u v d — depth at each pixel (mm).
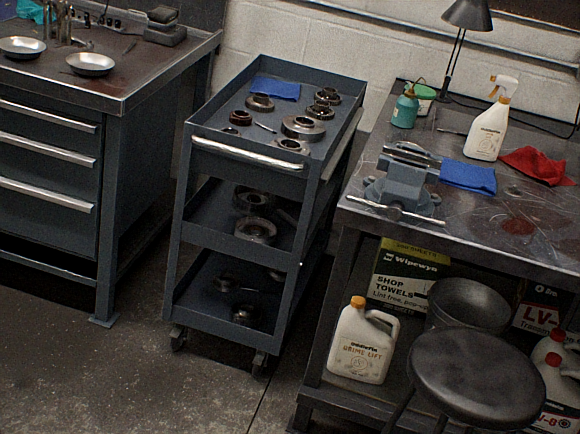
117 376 2472
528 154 2387
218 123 2384
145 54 2600
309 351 2753
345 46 2885
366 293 2787
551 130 2708
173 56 2633
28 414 2270
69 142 2361
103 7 3026
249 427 2388
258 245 2313
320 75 2804
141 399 2403
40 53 2363
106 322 2679
